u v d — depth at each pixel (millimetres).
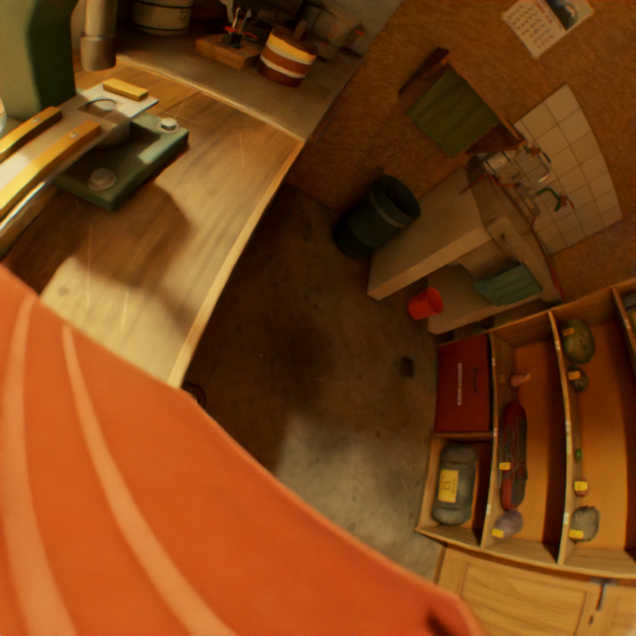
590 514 481
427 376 1556
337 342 1302
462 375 1374
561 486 775
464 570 948
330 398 1171
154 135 164
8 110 91
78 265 124
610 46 305
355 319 1415
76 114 106
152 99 140
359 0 580
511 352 1393
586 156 750
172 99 208
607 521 482
